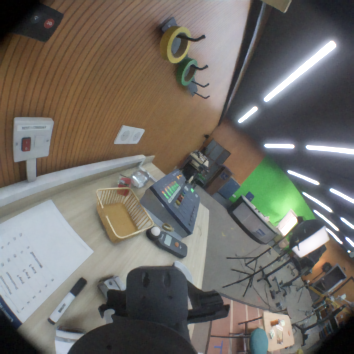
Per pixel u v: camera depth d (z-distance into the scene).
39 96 0.110
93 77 0.188
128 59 0.219
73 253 0.201
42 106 0.129
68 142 0.252
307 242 0.983
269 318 0.599
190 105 0.833
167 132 0.867
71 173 0.285
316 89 0.656
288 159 3.116
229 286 1.350
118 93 0.290
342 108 0.461
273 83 1.219
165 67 0.345
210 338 0.556
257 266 2.205
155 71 0.329
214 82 0.835
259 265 2.289
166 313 0.056
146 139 0.673
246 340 0.478
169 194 0.547
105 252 0.265
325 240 0.866
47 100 0.132
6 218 0.103
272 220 5.045
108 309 0.081
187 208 0.601
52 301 0.082
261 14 0.222
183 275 0.075
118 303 0.096
